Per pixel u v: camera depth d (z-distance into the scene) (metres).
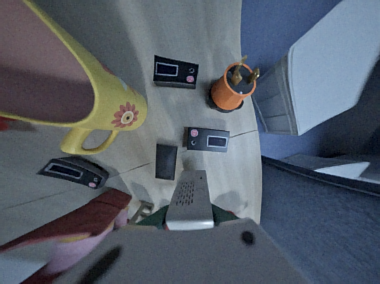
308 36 0.412
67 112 0.090
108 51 0.124
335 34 0.428
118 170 0.182
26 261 0.219
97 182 0.159
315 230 0.172
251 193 0.244
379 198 0.113
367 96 0.995
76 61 0.090
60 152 0.157
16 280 0.214
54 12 0.116
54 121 0.072
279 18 0.688
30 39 0.080
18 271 0.215
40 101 0.083
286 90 0.490
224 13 0.127
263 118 0.862
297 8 0.694
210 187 0.220
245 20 0.658
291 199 0.196
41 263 0.228
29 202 0.180
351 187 0.121
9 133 0.145
